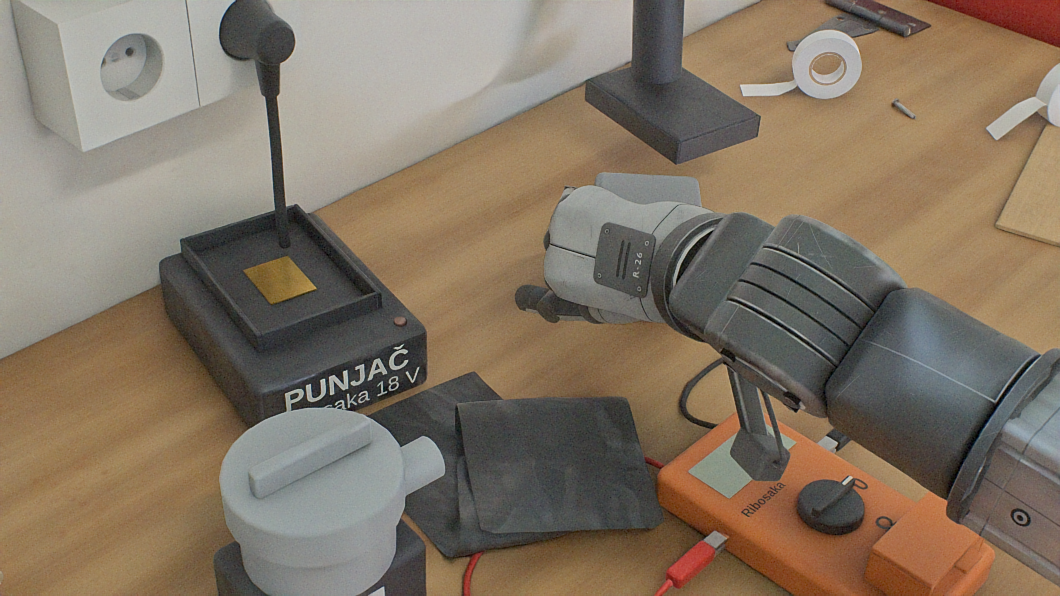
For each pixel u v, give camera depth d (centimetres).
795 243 56.7
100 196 79.9
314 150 91.5
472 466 71.1
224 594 60.9
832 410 55.4
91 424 74.9
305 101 88.8
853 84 108.9
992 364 52.0
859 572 64.6
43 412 75.5
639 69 95.4
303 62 87.1
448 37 96.4
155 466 72.3
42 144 75.3
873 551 62.8
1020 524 51.7
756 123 94.5
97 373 78.4
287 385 72.0
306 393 73.0
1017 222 94.9
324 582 57.2
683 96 95.9
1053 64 116.8
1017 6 121.5
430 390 77.8
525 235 91.9
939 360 52.5
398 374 76.5
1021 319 86.1
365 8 89.0
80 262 81.1
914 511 64.8
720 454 70.9
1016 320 86.0
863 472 70.3
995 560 69.0
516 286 87.0
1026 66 116.2
